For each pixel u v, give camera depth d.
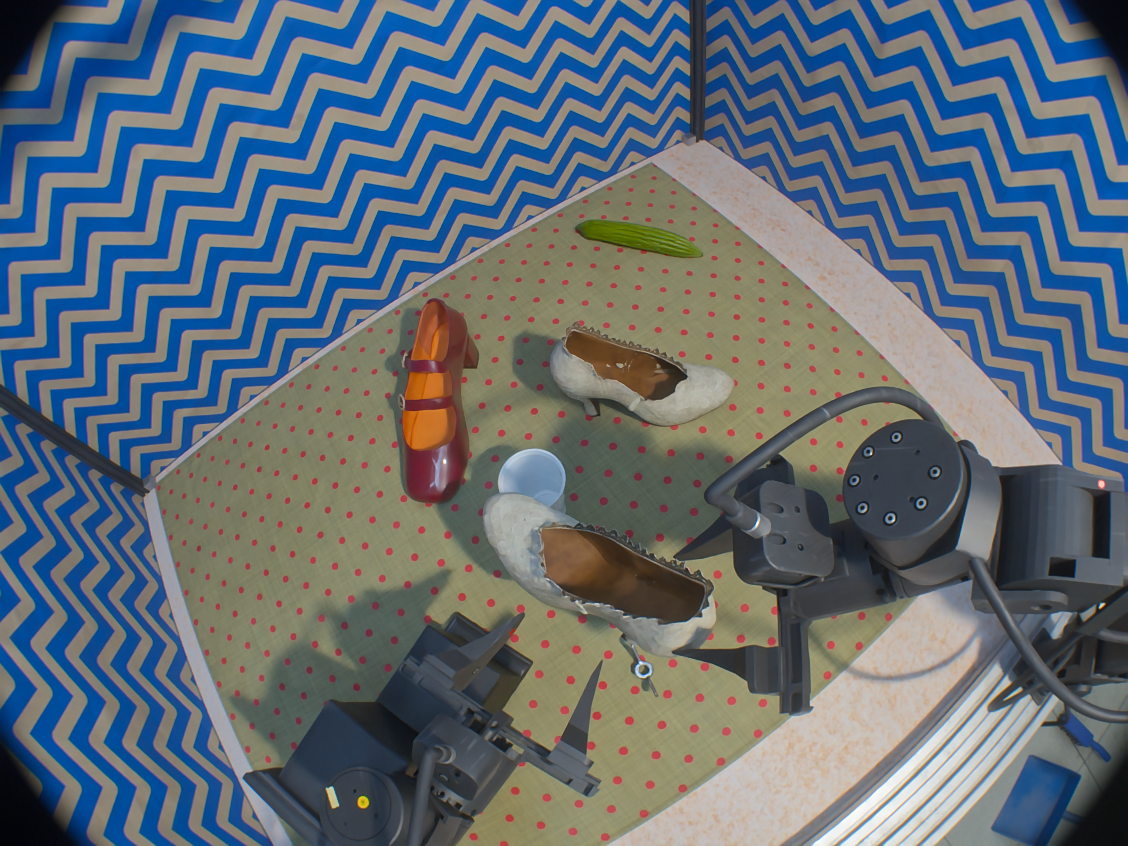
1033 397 0.611
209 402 0.767
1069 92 0.334
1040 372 0.579
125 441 0.696
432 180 0.741
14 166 0.339
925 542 0.216
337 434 0.770
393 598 0.656
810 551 0.259
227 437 0.796
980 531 0.205
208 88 0.452
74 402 0.587
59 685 0.369
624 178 0.930
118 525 0.657
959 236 0.600
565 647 0.608
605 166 0.911
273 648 0.638
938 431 0.227
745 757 0.525
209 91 0.455
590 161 0.883
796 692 0.293
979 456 0.229
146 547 0.703
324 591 0.668
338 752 0.385
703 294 0.799
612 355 0.671
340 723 0.396
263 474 0.757
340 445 0.762
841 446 0.670
